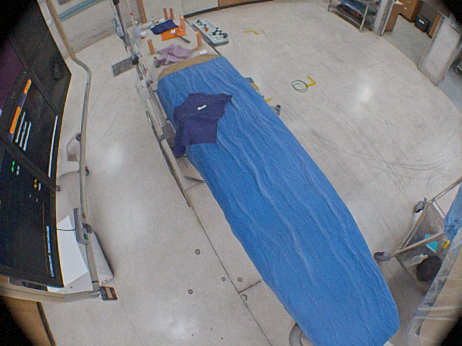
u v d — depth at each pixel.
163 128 1.251
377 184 1.941
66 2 2.322
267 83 2.543
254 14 3.472
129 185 1.962
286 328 1.412
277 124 1.135
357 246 0.846
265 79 2.577
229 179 0.998
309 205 0.940
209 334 1.399
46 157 0.788
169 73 1.360
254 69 2.668
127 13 3.208
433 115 2.418
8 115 0.529
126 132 2.244
